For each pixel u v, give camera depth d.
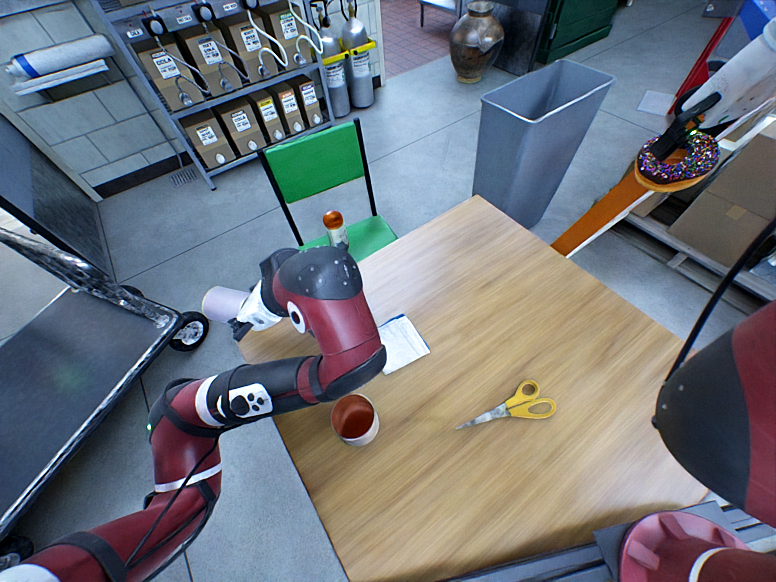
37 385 1.211
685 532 0.445
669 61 2.864
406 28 3.748
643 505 0.522
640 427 0.585
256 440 1.324
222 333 1.621
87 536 0.372
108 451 1.341
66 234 1.692
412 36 3.601
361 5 2.448
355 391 0.659
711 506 0.478
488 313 0.738
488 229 0.883
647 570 0.435
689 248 1.550
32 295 1.852
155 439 0.548
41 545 1.174
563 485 0.544
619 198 1.010
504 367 0.665
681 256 1.568
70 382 1.208
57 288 1.869
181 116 1.890
